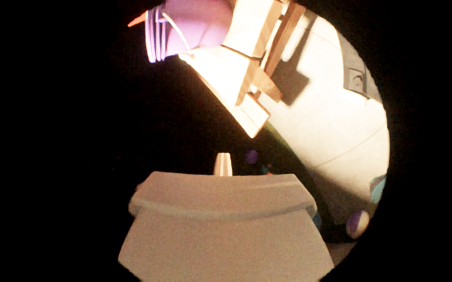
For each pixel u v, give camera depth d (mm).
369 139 258
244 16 92
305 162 837
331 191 640
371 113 195
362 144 321
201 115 2867
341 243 420
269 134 1108
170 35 93
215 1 61
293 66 548
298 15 124
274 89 582
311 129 676
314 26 195
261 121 583
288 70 600
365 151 304
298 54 457
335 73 323
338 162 539
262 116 559
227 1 72
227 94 266
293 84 633
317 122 609
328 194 675
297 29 313
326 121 541
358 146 356
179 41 119
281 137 983
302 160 861
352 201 420
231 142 1972
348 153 445
